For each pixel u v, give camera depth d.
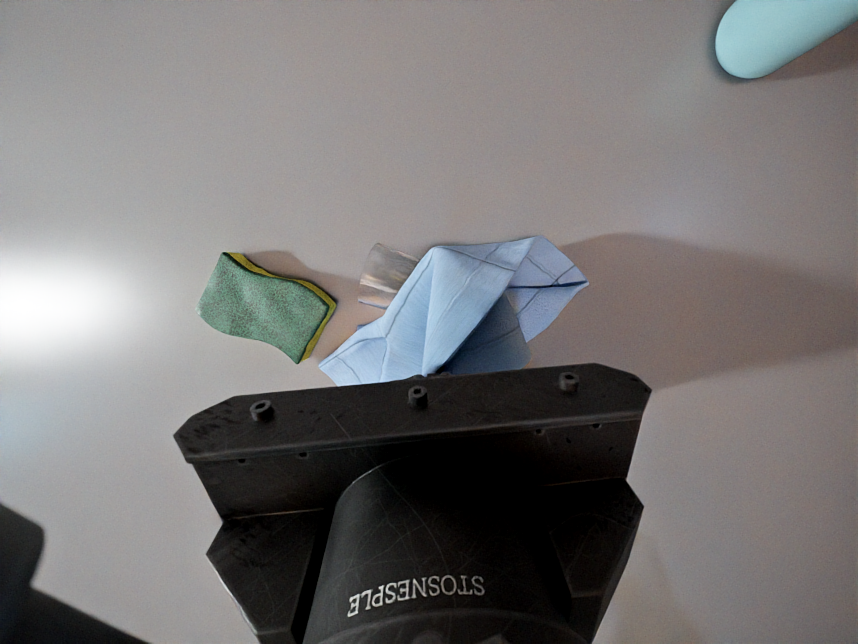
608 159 0.298
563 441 0.084
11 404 0.339
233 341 0.326
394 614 0.053
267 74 0.295
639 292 0.312
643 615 0.353
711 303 0.312
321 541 0.084
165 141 0.304
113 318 0.325
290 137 0.301
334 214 0.309
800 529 0.337
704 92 0.290
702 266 0.308
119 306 0.324
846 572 0.342
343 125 0.299
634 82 0.290
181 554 0.355
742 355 0.317
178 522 0.351
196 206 0.311
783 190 0.298
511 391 0.079
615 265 0.309
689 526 0.339
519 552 0.067
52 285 0.323
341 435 0.069
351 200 0.307
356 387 0.085
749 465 0.330
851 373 0.317
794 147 0.294
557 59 0.289
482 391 0.080
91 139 0.305
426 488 0.074
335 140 0.301
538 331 0.308
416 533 0.065
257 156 0.304
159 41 0.294
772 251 0.305
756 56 0.253
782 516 0.336
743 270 0.307
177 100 0.300
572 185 0.301
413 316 0.258
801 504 0.334
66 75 0.299
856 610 0.347
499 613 0.051
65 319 0.327
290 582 0.073
